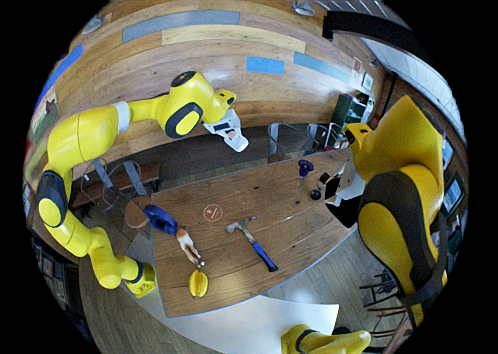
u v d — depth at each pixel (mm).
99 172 925
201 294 399
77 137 104
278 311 456
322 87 1991
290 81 1757
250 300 498
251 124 2113
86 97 637
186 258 525
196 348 635
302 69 1635
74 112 599
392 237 67
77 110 626
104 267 213
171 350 523
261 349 305
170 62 1026
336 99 2305
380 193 88
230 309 461
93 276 785
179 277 460
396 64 978
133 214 921
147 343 475
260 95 1798
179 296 401
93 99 737
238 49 1199
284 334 361
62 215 82
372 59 1546
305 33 1137
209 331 365
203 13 682
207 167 2376
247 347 315
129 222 862
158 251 522
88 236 197
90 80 537
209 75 1345
